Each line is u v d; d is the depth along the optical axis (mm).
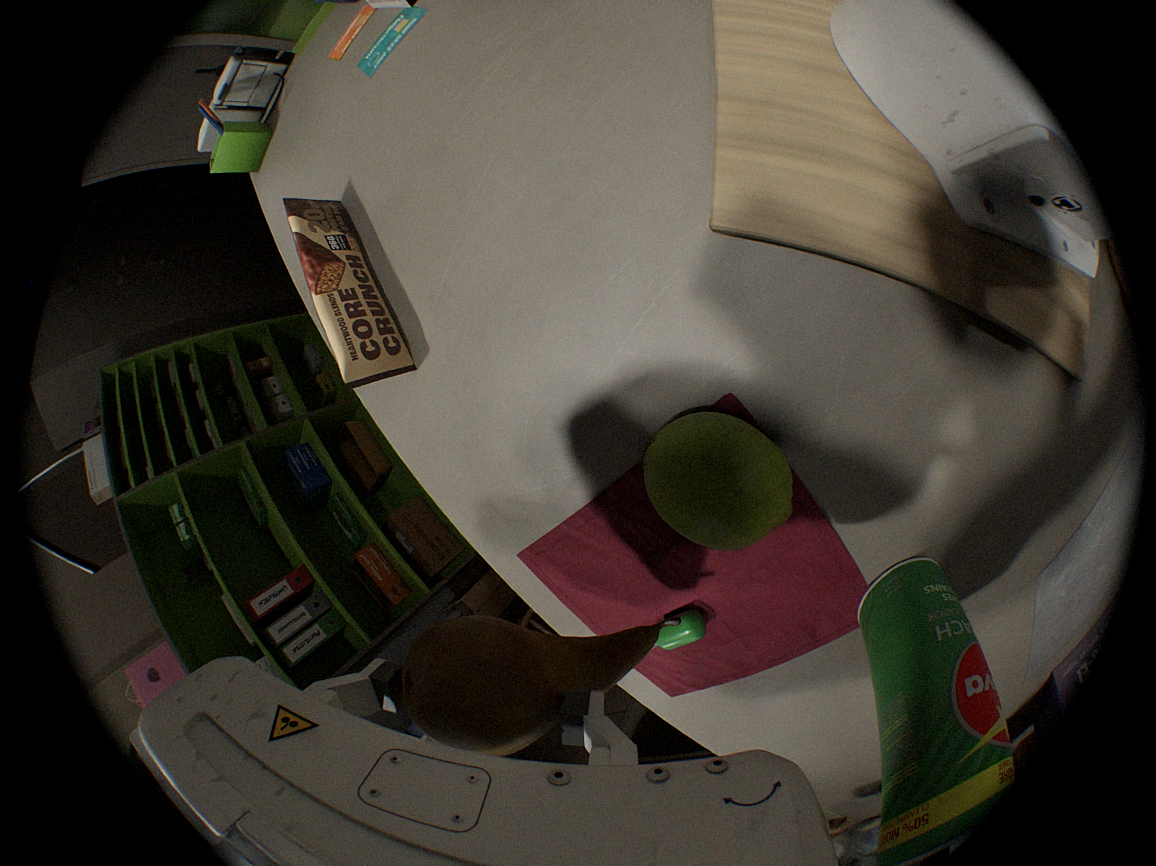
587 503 219
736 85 107
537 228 180
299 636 855
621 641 162
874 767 187
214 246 1270
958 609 94
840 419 148
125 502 497
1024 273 65
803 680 196
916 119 63
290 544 1054
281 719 55
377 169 209
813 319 141
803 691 199
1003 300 79
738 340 159
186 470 798
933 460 128
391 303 238
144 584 436
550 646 131
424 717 87
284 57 219
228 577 944
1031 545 92
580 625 259
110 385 573
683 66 118
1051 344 63
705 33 103
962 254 87
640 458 197
